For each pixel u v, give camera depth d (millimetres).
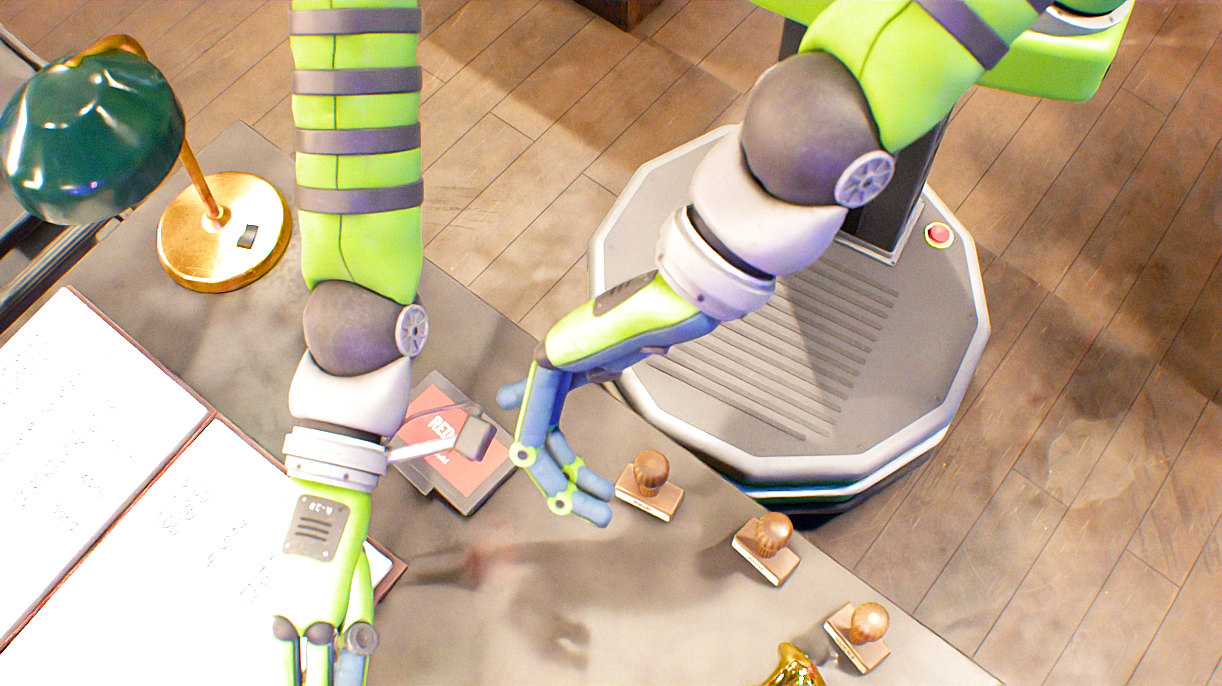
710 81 2300
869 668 844
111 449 923
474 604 888
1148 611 1810
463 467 920
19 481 909
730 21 2375
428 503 925
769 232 556
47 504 900
